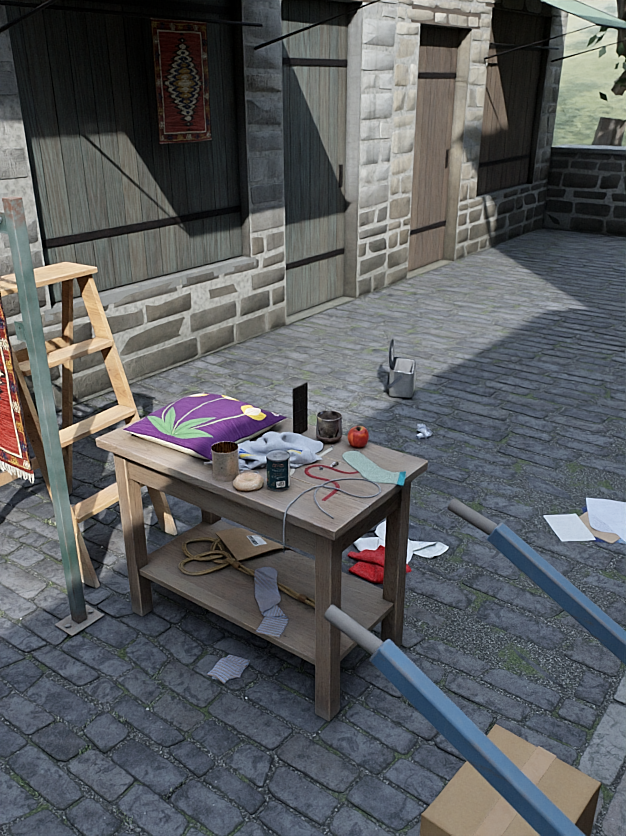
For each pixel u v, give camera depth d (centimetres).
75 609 265.9
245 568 261.8
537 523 330.9
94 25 411.8
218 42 484.7
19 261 215.7
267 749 219.5
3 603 280.6
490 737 194.5
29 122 395.2
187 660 252.4
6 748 219.9
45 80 396.8
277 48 517.9
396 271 719.9
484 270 775.8
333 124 609.8
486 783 181.9
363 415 438.9
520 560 184.9
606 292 692.4
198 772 211.8
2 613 275.6
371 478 219.5
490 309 643.3
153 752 218.3
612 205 935.5
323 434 239.5
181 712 232.0
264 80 514.9
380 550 308.7
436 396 465.1
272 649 257.1
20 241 214.1
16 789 207.4
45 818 199.1
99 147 432.4
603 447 399.7
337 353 540.0
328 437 239.5
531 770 185.2
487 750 140.1
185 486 233.7
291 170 581.7
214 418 236.6
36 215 402.8
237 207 534.0
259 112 518.4
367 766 213.4
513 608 277.6
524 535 322.1
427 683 145.3
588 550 311.4
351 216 649.9
